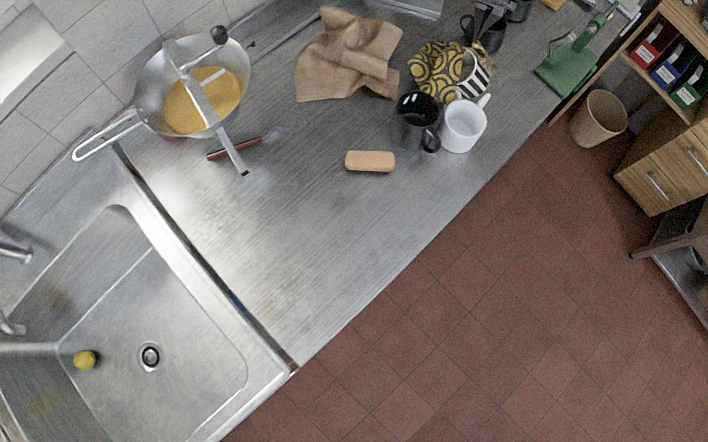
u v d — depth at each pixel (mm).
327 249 701
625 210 1690
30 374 732
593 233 1655
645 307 1562
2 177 559
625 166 1541
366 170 722
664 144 1257
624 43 1134
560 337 1527
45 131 583
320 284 684
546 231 1652
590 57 828
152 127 554
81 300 858
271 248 699
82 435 743
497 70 815
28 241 690
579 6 894
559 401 1453
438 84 728
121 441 828
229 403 626
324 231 709
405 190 733
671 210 1523
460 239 1635
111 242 809
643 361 1493
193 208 715
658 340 1519
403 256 700
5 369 662
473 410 1447
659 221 1680
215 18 718
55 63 508
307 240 704
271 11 806
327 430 1420
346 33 744
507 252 1623
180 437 842
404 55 817
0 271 669
